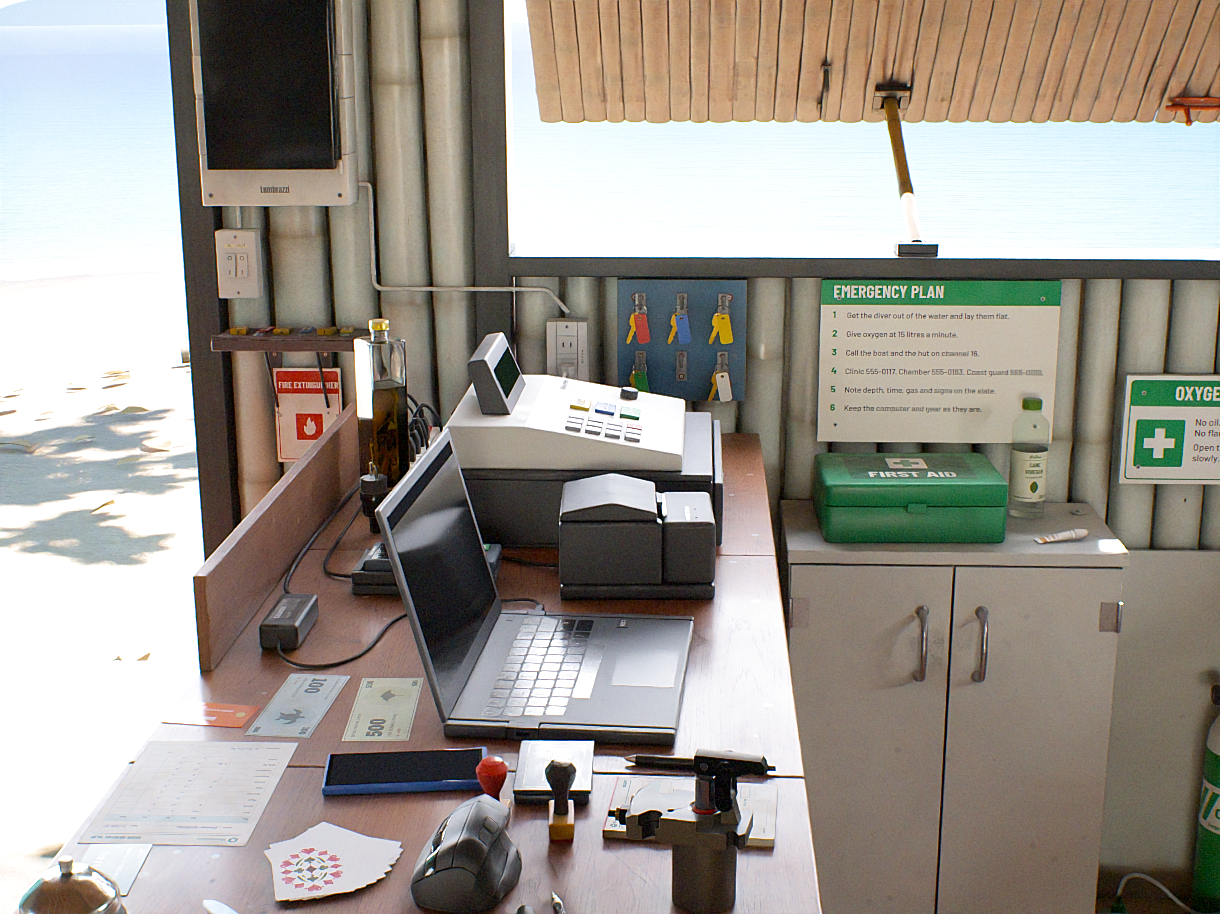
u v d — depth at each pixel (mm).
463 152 2789
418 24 2805
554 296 2819
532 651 1813
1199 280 2762
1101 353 2804
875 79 3132
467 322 2861
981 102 3180
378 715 1683
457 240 2819
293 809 1483
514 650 1816
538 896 1334
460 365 2874
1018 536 2669
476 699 1686
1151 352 2798
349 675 1787
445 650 1679
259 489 2950
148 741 1625
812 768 2705
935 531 2628
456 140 2778
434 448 1816
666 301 2798
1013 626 2623
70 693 4148
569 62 3120
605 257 2775
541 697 1690
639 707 1664
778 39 3053
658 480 2178
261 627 1855
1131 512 2872
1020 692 2650
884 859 2739
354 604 2004
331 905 1322
